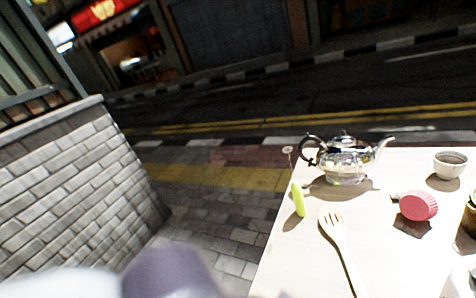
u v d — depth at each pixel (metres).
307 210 0.586
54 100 1.272
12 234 1.043
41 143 1.139
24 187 1.080
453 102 2.107
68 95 1.332
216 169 2.317
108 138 1.437
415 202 0.452
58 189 1.201
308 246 0.500
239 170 2.178
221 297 0.089
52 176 1.179
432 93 2.360
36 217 1.120
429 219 0.473
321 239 0.505
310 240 0.511
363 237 0.481
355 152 0.561
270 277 0.465
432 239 0.438
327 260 0.461
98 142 1.382
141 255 0.103
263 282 0.460
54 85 1.261
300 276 0.450
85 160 1.317
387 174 0.613
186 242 1.589
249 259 1.332
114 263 1.466
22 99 1.143
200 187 2.120
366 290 0.397
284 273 0.464
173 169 2.582
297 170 0.740
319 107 2.875
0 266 1.008
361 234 0.488
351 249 0.466
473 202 0.398
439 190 0.525
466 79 2.406
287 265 0.476
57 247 1.195
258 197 1.768
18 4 1.104
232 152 2.527
